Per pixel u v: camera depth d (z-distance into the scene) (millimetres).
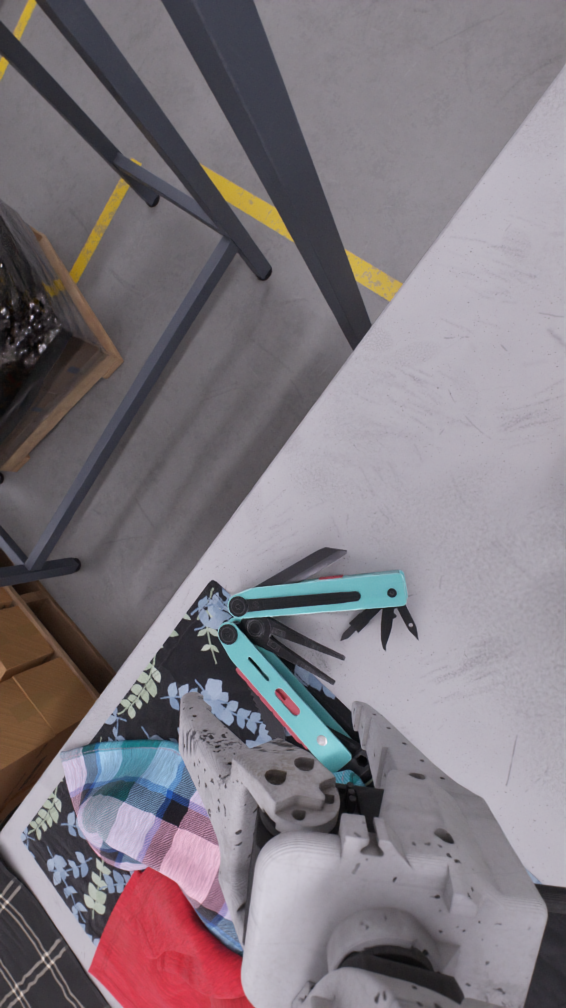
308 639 256
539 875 220
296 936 92
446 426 234
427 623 239
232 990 245
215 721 154
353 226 1088
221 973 250
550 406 216
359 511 252
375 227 1068
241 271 1205
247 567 279
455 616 234
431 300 236
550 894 112
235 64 294
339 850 90
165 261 1296
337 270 578
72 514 1226
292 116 359
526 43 938
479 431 228
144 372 1089
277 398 1171
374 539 249
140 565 1346
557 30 916
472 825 109
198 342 1258
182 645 297
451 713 235
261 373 1187
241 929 111
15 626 1305
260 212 1180
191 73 1255
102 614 1405
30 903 356
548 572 217
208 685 290
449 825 101
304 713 250
